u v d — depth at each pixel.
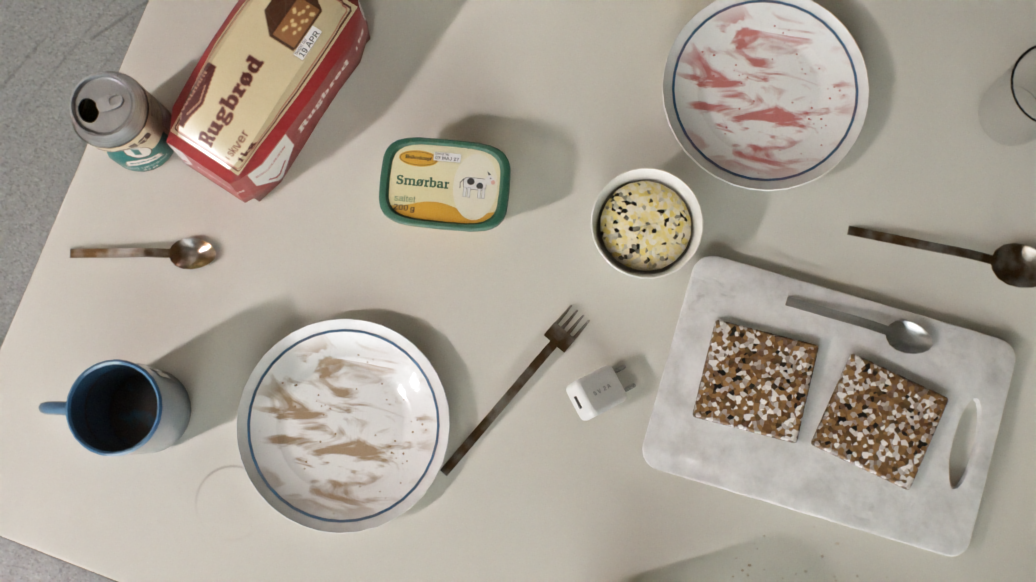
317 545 1.062
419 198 1.055
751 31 1.109
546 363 1.081
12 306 1.832
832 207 1.097
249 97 1.014
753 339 1.063
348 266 1.091
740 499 1.067
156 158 1.071
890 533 1.053
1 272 1.838
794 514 1.065
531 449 1.072
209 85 1.015
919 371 1.069
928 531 1.053
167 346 1.083
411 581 1.059
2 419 1.075
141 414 1.070
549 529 1.064
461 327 1.085
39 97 1.869
